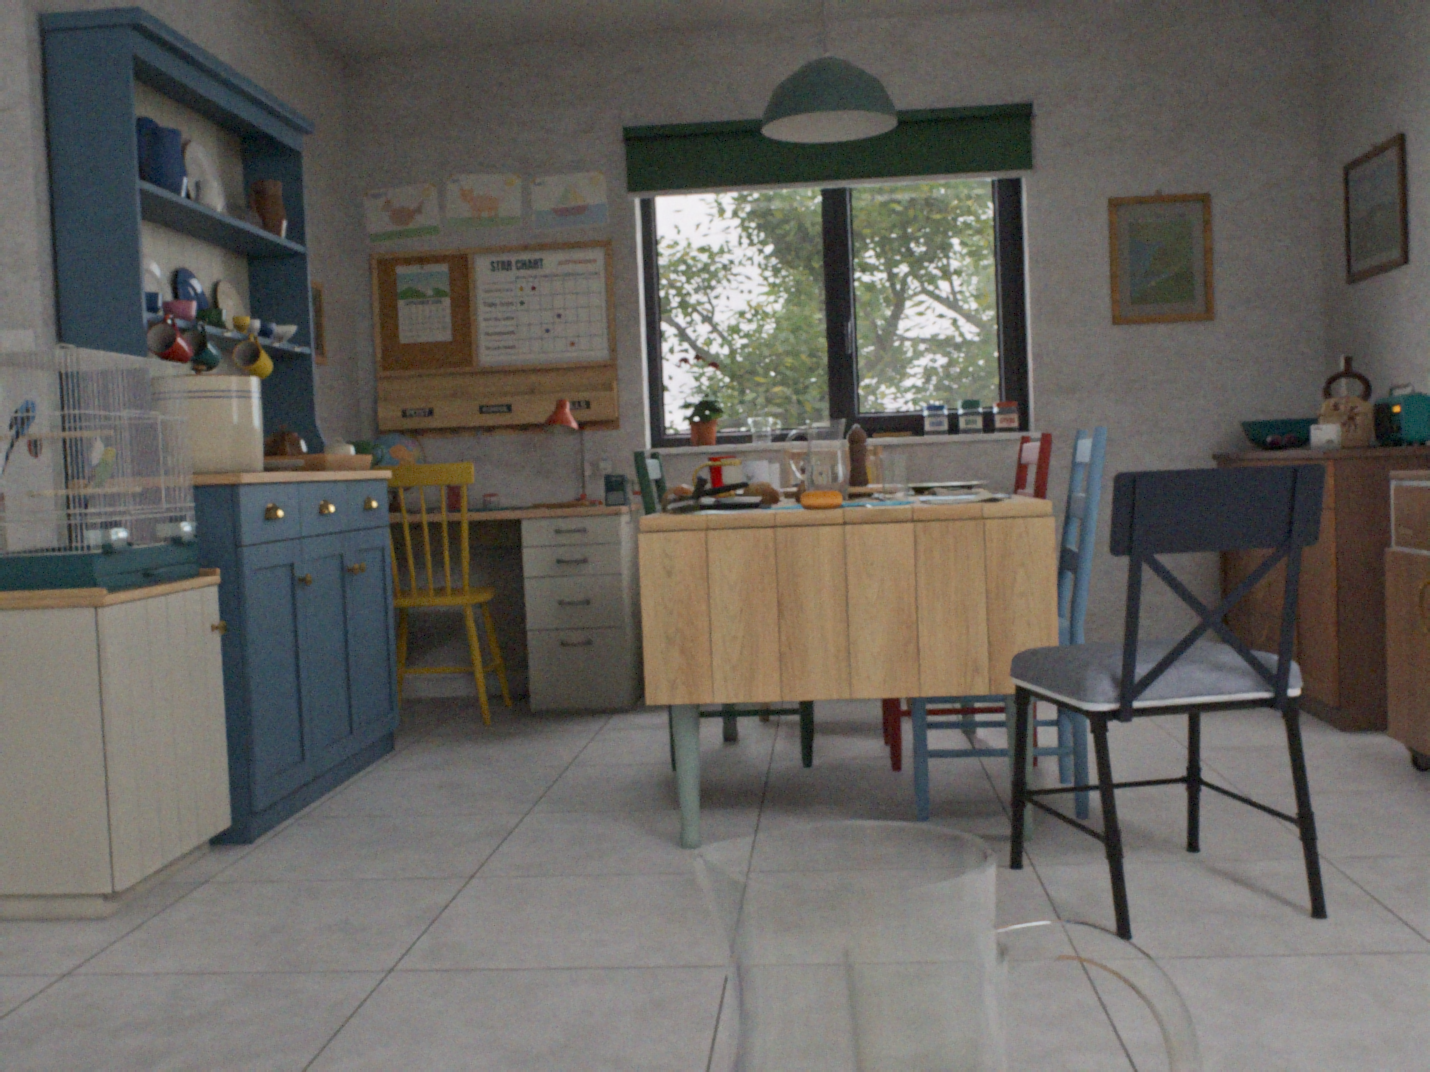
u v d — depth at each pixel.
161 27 3.636
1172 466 5.698
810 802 3.807
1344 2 5.257
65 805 2.990
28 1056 2.288
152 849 3.130
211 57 3.933
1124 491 2.569
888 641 3.232
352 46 5.774
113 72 3.548
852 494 4.025
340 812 3.920
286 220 4.587
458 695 5.940
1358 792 3.648
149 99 4.080
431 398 5.894
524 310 5.846
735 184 5.757
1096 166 5.668
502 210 5.848
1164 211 5.647
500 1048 2.248
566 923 2.865
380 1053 2.247
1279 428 5.333
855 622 3.236
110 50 3.546
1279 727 4.536
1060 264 5.695
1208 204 5.625
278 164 4.721
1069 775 3.883
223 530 3.579
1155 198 5.639
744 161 5.750
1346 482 4.381
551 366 5.839
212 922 2.966
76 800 2.987
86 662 2.972
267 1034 2.344
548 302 5.838
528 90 5.821
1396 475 3.815
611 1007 2.402
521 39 5.784
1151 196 5.640
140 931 2.924
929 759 4.288
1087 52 5.651
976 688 3.222
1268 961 2.480
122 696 3.027
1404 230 4.774
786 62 5.739
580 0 5.338
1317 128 5.598
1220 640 5.714
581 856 3.365
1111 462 5.715
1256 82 5.608
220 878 3.301
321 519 4.138
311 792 4.041
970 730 4.649
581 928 2.829
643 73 5.784
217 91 4.065
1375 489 4.375
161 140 3.828
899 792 3.877
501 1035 2.301
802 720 4.237
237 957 2.737
